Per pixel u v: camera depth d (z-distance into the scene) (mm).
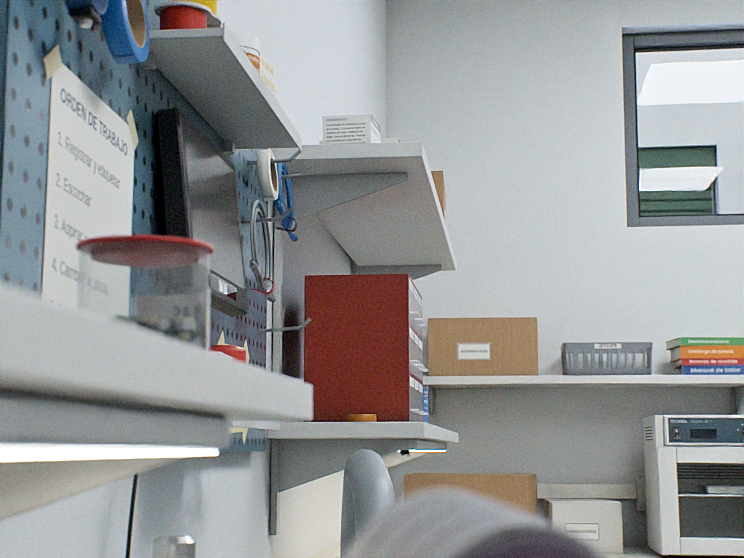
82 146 981
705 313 3510
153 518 1225
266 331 1659
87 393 377
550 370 3533
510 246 3597
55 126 924
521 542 275
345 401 1842
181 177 1166
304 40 2195
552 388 3525
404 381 1837
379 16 3531
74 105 965
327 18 2487
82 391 365
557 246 3582
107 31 975
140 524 1182
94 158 1008
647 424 3269
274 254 1858
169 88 1239
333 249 2515
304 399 715
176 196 1164
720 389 3476
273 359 1835
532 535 280
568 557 279
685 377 3276
